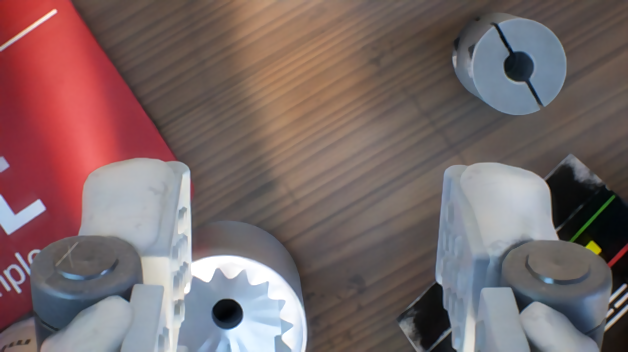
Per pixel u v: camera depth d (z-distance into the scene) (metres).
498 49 0.355
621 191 0.400
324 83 0.391
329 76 0.390
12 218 0.390
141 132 0.388
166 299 0.163
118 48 0.386
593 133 0.397
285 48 0.389
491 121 0.395
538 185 0.174
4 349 0.366
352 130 0.393
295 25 0.388
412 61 0.391
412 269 0.401
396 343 0.404
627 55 0.393
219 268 0.372
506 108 0.358
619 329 0.335
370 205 0.397
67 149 0.387
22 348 0.363
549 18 0.391
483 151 0.396
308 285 0.400
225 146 0.392
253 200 0.395
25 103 0.385
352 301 0.402
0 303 0.394
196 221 0.396
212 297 0.374
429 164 0.396
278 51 0.389
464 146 0.396
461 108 0.394
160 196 0.169
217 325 0.376
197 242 0.374
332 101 0.392
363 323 0.403
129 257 0.157
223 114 0.391
